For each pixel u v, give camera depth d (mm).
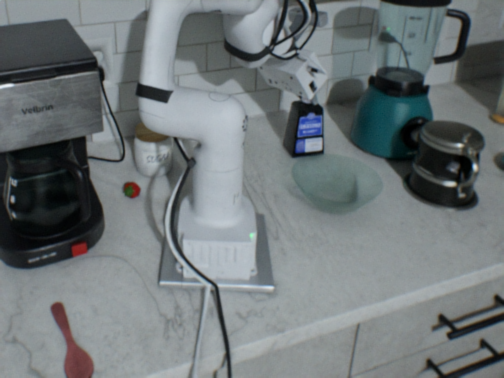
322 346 764
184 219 777
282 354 738
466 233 866
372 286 756
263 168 1071
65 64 690
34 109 695
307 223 897
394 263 801
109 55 1107
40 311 720
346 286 757
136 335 680
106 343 669
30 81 679
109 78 1127
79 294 749
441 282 762
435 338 865
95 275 785
